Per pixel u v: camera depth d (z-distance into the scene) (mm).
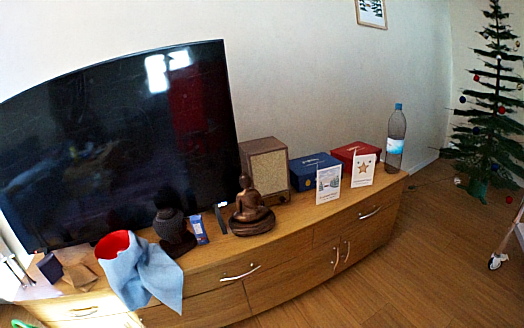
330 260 877
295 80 1030
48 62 548
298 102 1077
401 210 1409
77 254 601
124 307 536
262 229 678
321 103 1137
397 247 1104
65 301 436
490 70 1294
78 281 448
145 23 679
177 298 554
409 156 1735
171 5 692
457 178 1169
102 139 530
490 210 1104
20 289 380
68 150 490
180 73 568
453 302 652
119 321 545
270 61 946
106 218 601
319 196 795
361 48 1128
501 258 634
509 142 1015
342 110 1214
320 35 998
